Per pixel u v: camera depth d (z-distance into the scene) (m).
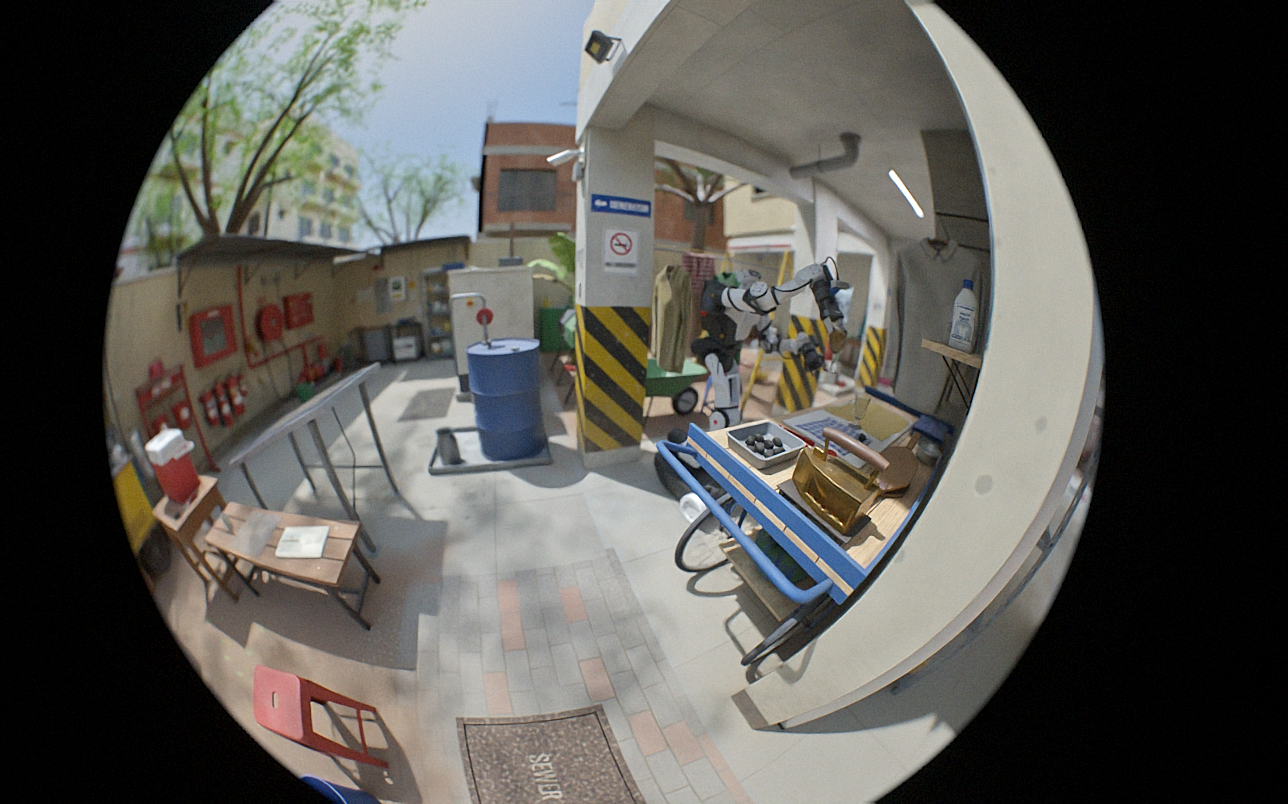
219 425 1.196
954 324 0.353
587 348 1.832
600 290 1.735
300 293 2.844
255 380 1.968
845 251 3.551
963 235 0.565
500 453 2.096
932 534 0.203
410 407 2.979
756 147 1.694
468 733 0.398
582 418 2.046
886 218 2.090
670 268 1.909
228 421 1.313
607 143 1.420
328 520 0.804
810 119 1.065
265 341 2.136
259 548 0.466
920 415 0.983
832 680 0.265
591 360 1.866
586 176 1.489
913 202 1.354
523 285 3.085
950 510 0.182
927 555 0.199
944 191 0.577
